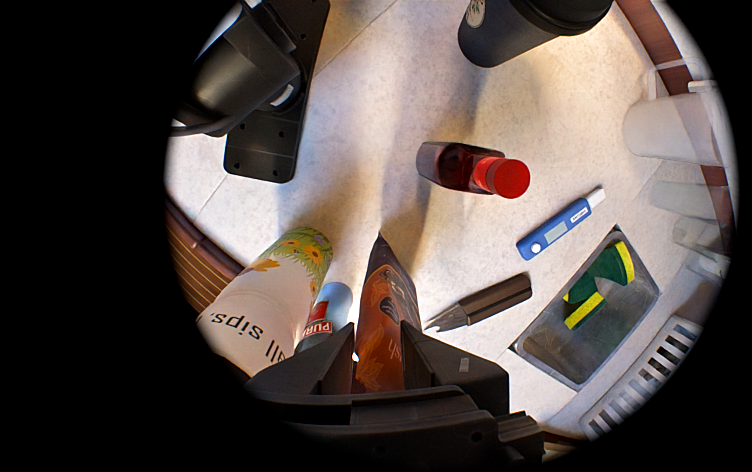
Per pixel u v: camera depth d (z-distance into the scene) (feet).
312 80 0.797
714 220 1.530
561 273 1.195
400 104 0.883
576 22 0.496
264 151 0.764
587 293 1.532
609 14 1.040
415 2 0.835
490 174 0.405
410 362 0.324
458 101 0.934
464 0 0.876
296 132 0.782
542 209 1.105
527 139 1.031
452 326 1.056
